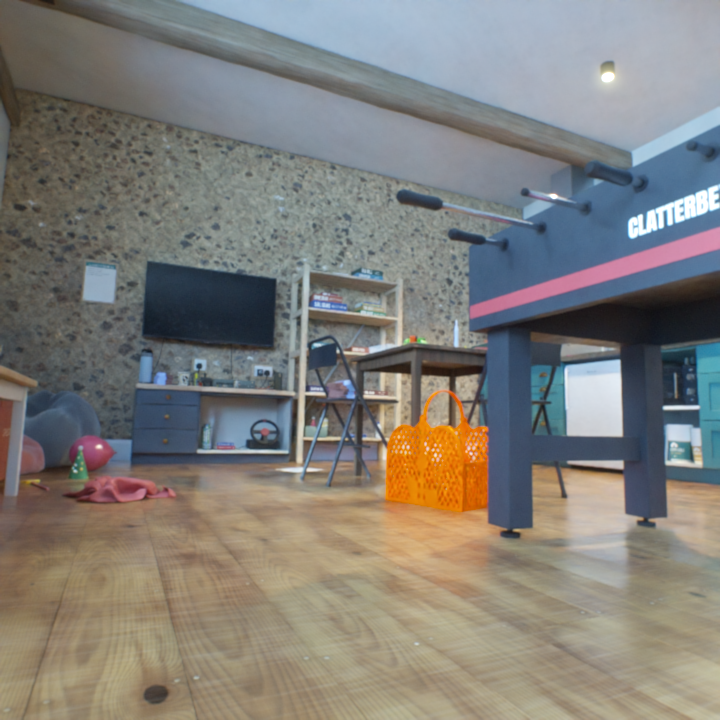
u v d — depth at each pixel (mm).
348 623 844
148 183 4285
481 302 1627
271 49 3303
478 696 624
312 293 4780
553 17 3153
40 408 3509
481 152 4743
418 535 1538
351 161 4971
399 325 4661
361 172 5117
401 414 5038
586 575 1156
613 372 3949
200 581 1043
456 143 4603
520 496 1525
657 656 746
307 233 4817
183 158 4415
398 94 3673
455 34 3315
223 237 4495
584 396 4182
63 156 4039
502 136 4147
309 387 4293
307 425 4640
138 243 4201
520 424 1551
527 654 744
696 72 3595
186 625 817
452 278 5442
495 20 3190
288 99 4036
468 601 967
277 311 4628
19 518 1622
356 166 5065
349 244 4979
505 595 1005
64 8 2951
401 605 936
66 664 675
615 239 1190
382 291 4960
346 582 1064
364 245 5053
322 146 4713
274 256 4668
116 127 4212
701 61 3486
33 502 1928
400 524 1702
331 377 4779
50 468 3192
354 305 4946
